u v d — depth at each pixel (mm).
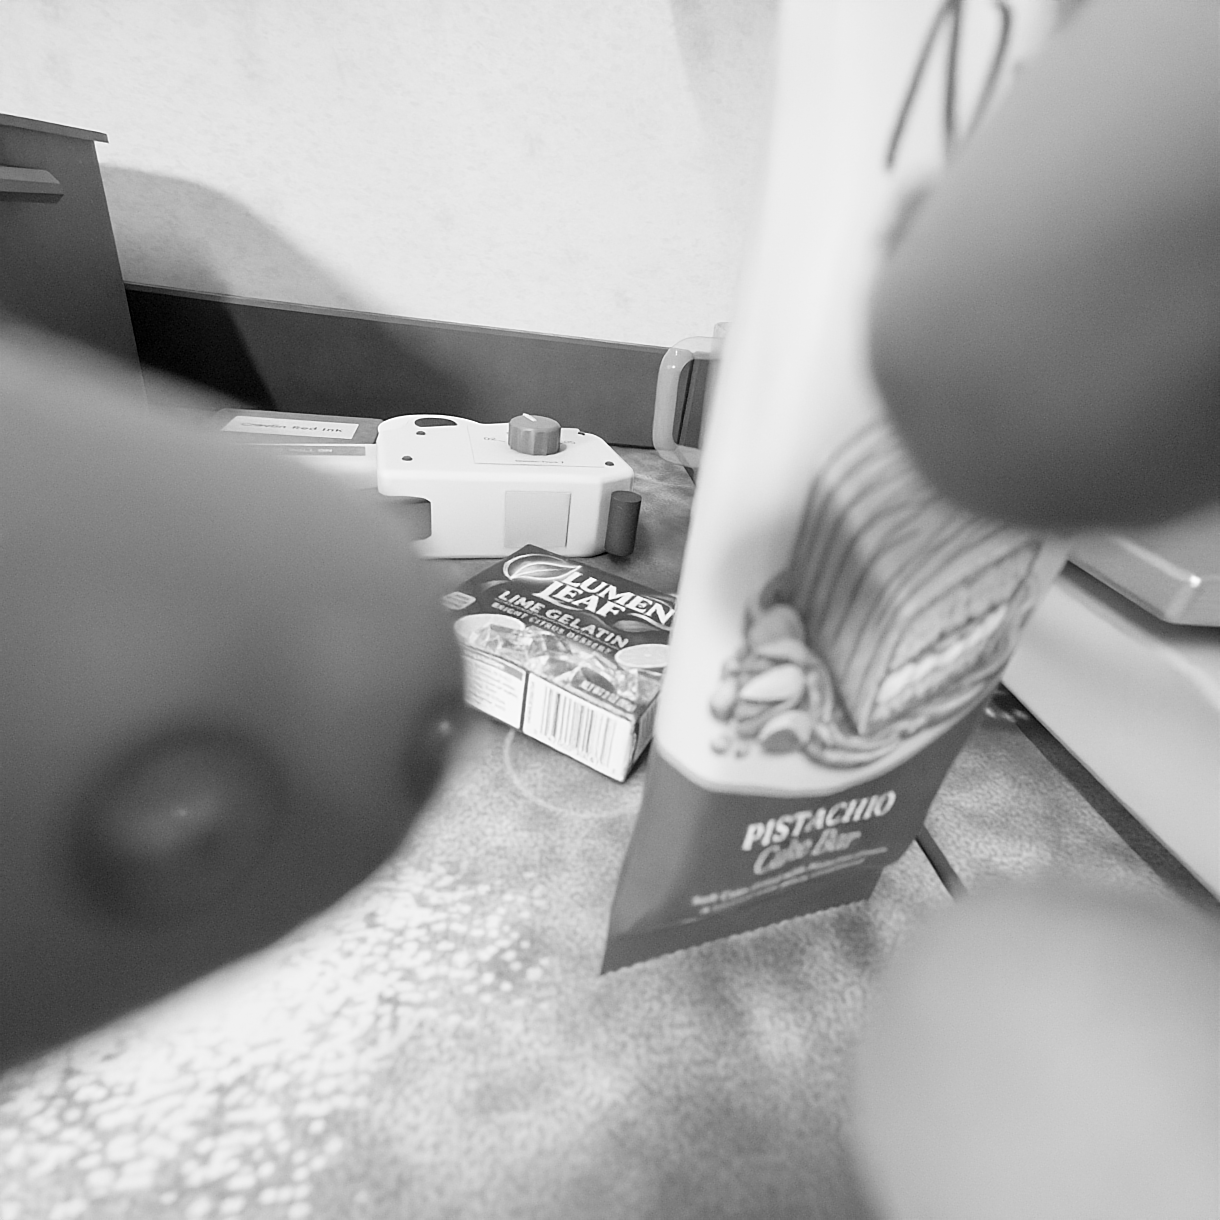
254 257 403
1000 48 62
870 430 77
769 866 121
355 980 133
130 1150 106
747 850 116
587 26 367
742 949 150
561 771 191
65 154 299
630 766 188
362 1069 120
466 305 433
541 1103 119
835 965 150
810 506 81
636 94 385
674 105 391
